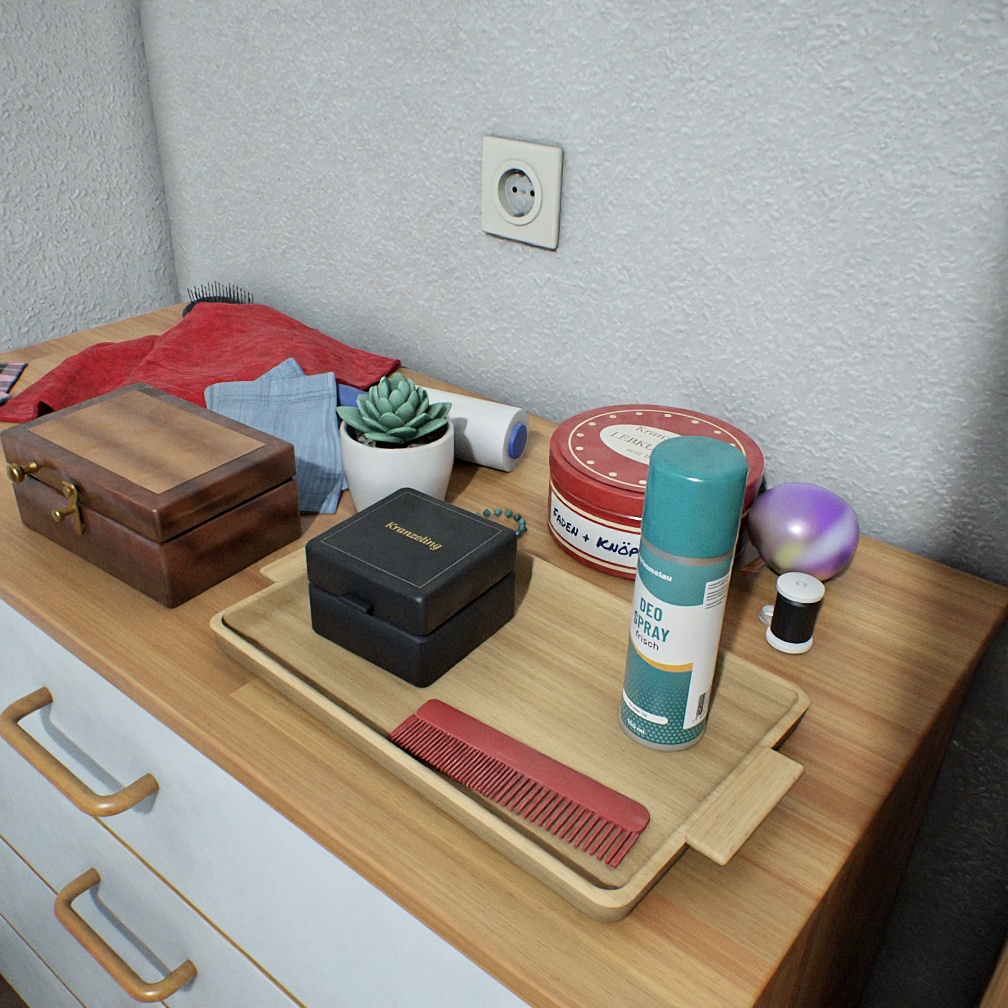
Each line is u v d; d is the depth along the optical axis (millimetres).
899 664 601
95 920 854
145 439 667
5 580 649
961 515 694
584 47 741
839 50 629
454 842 474
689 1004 406
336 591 569
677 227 749
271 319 979
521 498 763
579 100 761
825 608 649
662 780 506
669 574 471
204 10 991
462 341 938
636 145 745
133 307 1172
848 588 670
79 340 1019
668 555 467
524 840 446
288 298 1082
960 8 578
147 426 685
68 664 652
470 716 538
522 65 781
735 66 675
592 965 420
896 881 785
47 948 1017
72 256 1092
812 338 714
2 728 665
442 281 925
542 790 498
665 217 752
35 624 633
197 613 625
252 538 664
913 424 691
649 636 494
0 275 1037
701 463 452
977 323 638
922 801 733
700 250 744
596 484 649
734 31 666
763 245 711
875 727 552
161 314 1093
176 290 1209
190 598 636
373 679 567
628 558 661
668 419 737
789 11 639
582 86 755
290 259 1054
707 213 729
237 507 646
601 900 421
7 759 837
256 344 918
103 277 1129
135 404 715
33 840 885
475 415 780
